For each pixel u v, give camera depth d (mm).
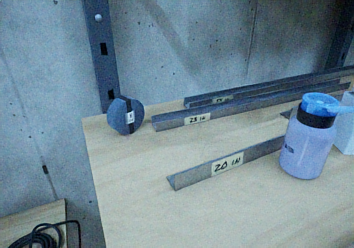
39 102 521
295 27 752
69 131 581
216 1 595
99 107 586
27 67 482
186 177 329
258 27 689
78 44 503
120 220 290
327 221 290
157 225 284
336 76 746
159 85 632
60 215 608
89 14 431
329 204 313
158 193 328
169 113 494
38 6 445
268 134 461
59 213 613
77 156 621
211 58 666
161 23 560
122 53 552
